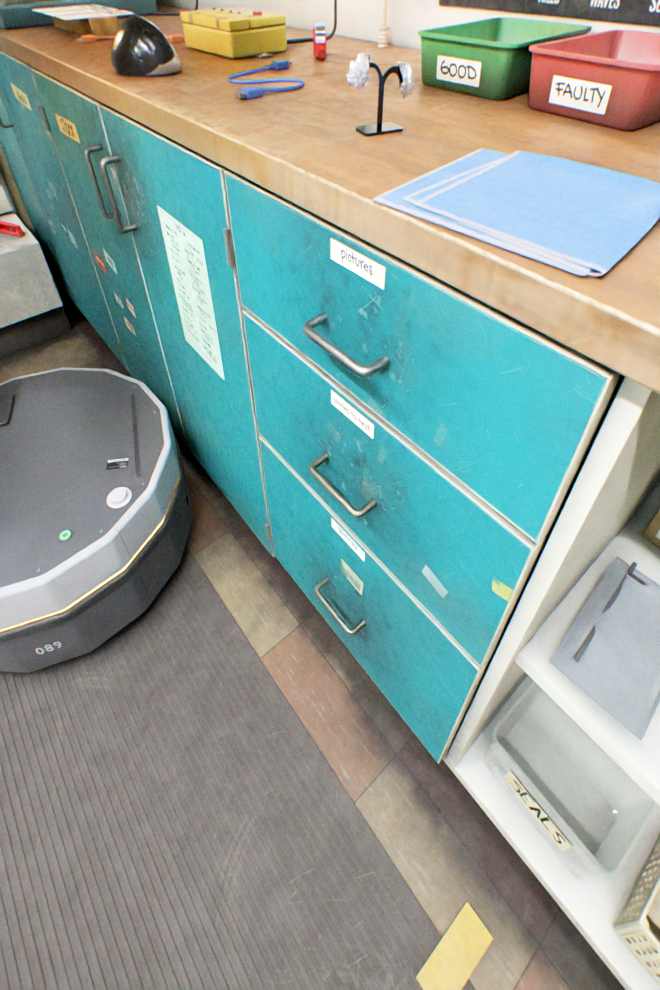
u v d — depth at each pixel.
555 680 0.508
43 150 1.173
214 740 0.872
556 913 0.717
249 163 0.489
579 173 0.397
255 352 0.669
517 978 0.673
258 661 0.967
